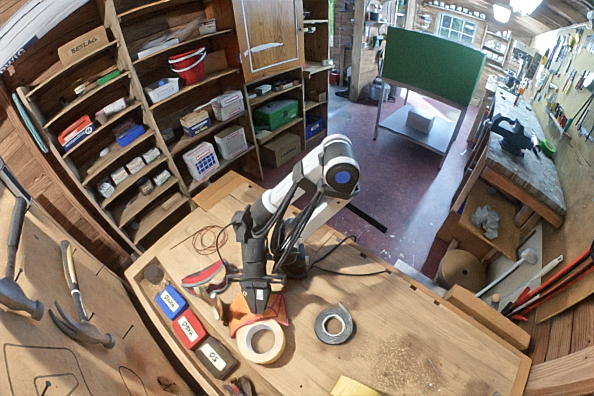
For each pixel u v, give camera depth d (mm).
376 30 2460
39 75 466
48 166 795
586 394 238
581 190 534
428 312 609
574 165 619
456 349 538
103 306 426
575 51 507
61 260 349
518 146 819
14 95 324
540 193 696
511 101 1484
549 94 1062
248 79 1355
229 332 599
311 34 1688
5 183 205
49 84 551
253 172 2170
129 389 281
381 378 518
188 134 1362
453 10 2462
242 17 985
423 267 1590
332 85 3794
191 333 609
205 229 801
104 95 889
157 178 1367
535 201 706
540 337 601
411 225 1813
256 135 1837
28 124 447
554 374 359
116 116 858
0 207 176
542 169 795
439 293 1042
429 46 1379
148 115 1005
